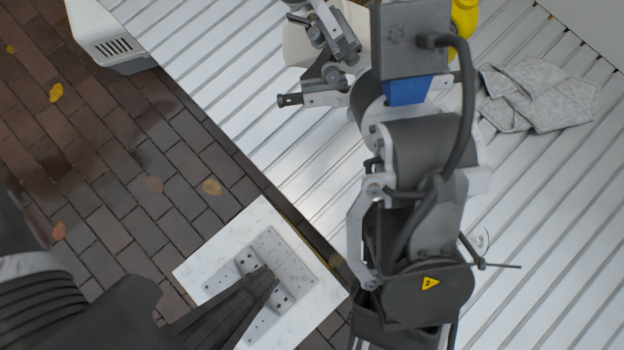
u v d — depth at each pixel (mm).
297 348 1251
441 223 183
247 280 578
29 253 173
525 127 675
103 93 1430
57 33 1482
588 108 696
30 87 1429
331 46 276
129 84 1441
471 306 618
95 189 1350
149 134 1399
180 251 1311
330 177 660
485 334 609
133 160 1376
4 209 172
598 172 674
